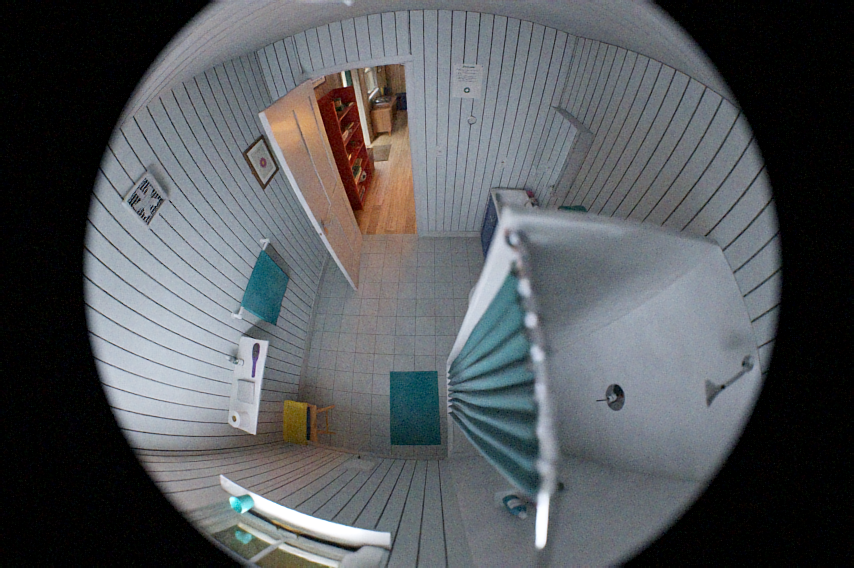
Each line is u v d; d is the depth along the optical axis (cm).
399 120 490.8
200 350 76.3
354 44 95.0
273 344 149.1
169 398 46.1
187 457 40.1
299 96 102.7
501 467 31.9
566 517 41.0
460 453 152.5
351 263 231.3
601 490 50.0
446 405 182.3
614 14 18.6
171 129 43.9
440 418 175.9
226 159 91.4
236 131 92.9
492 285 55.3
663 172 58.0
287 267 176.7
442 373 198.2
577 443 106.5
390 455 153.3
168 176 51.7
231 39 28.4
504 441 34.9
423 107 144.0
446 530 48.9
